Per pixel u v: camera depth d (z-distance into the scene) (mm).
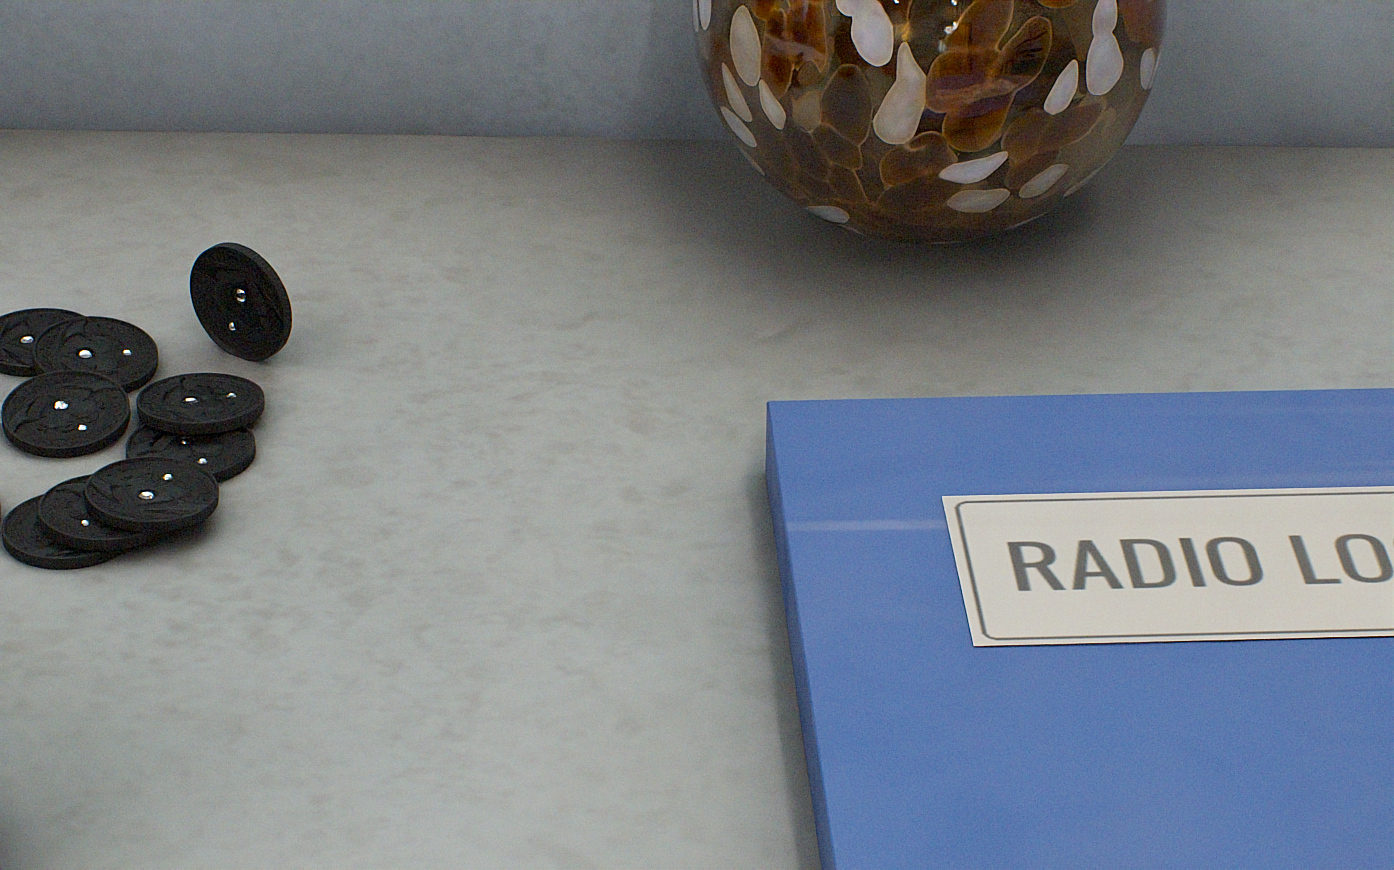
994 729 668
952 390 801
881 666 685
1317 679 683
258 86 907
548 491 765
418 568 741
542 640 720
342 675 709
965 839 641
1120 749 664
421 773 683
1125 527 724
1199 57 901
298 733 693
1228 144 912
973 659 687
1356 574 711
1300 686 681
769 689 707
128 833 667
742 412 792
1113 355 814
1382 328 825
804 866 662
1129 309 831
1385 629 696
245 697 703
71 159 887
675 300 833
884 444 750
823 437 752
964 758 661
